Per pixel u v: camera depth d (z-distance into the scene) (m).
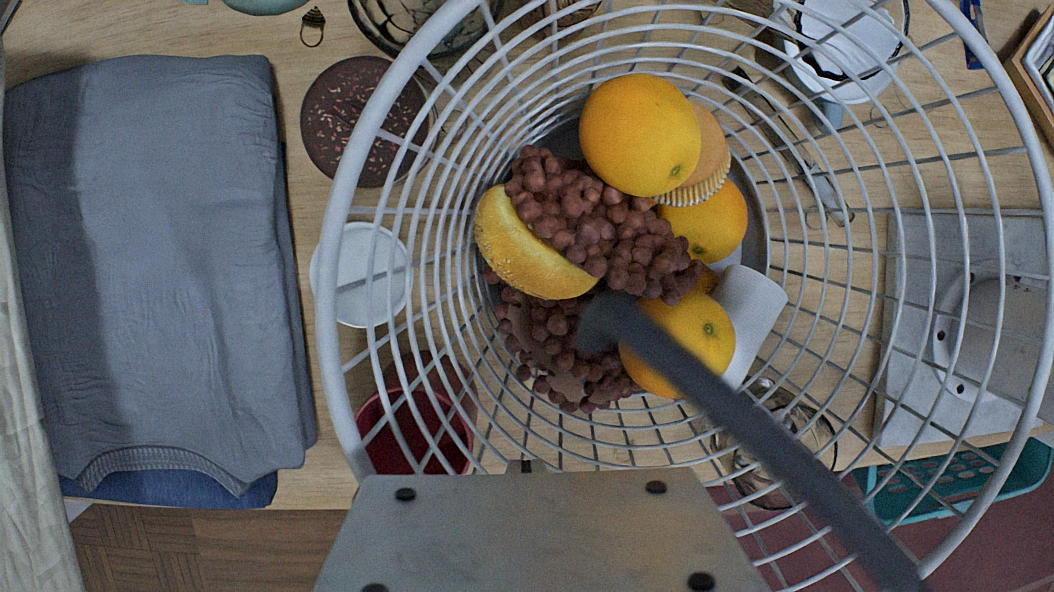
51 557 0.286
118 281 0.445
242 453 0.480
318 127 0.423
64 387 0.462
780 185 0.521
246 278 0.421
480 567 0.157
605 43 0.497
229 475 0.483
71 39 0.469
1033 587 1.658
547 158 0.421
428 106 0.248
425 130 0.428
